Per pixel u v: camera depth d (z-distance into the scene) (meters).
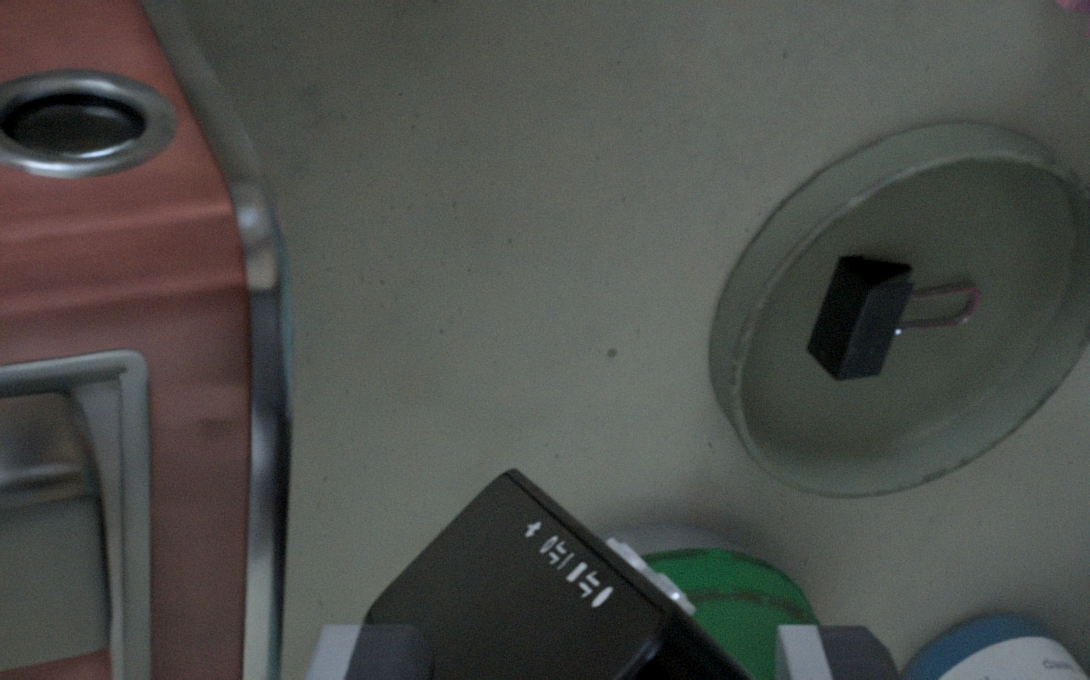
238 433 0.171
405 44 0.297
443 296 0.327
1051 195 0.364
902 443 0.387
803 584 0.404
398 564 0.359
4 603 0.158
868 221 0.351
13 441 0.157
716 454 0.373
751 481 0.381
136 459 0.168
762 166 0.337
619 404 0.356
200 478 0.172
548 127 0.316
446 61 0.302
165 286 0.163
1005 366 0.386
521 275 0.331
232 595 0.182
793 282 0.353
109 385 0.164
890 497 0.398
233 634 0.185
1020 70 0.345
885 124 0.341
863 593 0.413
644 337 0.349
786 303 0.355
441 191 0.315
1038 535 0.423
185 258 0.163
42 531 0.157
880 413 0.381
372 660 0.164
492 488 0.227
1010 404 0.383
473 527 0.219
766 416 0.370
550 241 0.329
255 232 0.165
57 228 0.161
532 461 0.356
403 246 0.319
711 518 0.382
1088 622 0.449
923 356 0.376
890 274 0.356
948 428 0.387
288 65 0.292
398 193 0.312
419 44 0.298
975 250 0.365
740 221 0.342
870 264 0.354
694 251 0.342
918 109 0.342
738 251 0.346
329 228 0.311
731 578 0.363
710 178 0.334
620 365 0.351
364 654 0.165
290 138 0.299
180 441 0.169
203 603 0.181
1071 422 0.406
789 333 0.360
